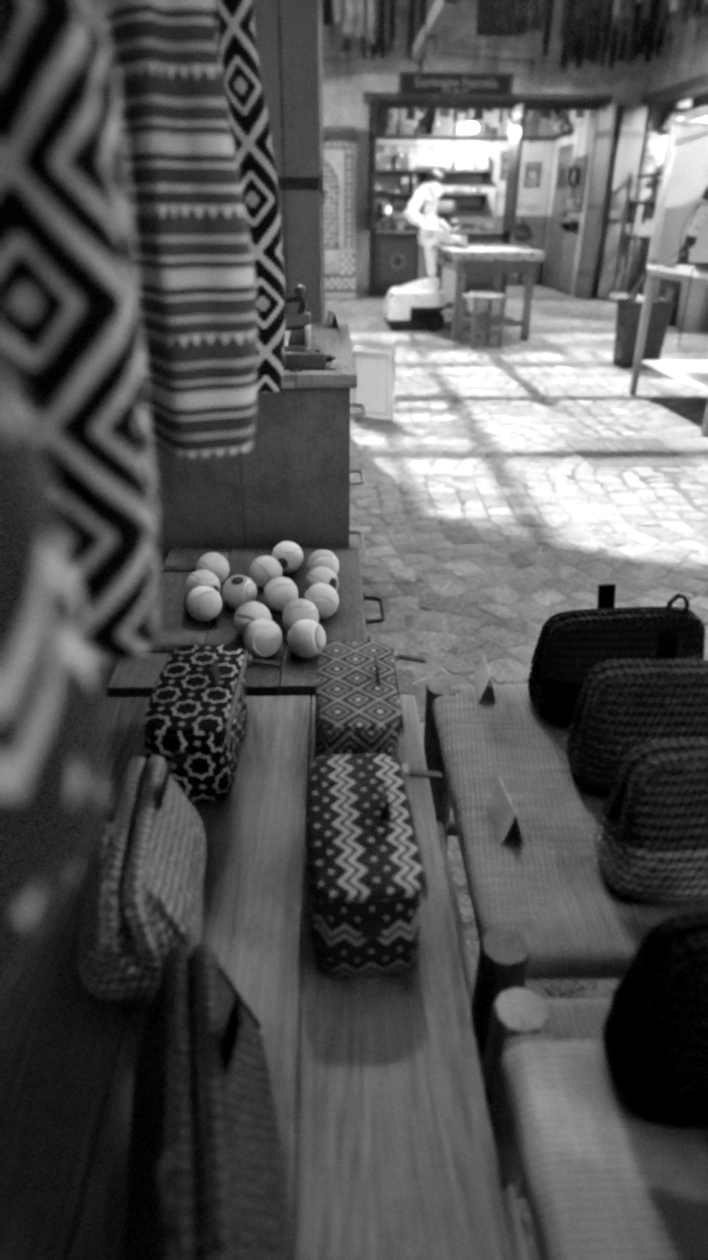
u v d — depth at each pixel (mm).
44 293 314
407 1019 744
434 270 8339
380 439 4433
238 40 878
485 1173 625
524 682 2158
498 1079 777
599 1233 589
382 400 4816
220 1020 574
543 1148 643
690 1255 576
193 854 832
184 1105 500
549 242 13224
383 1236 586
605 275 11517
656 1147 643
